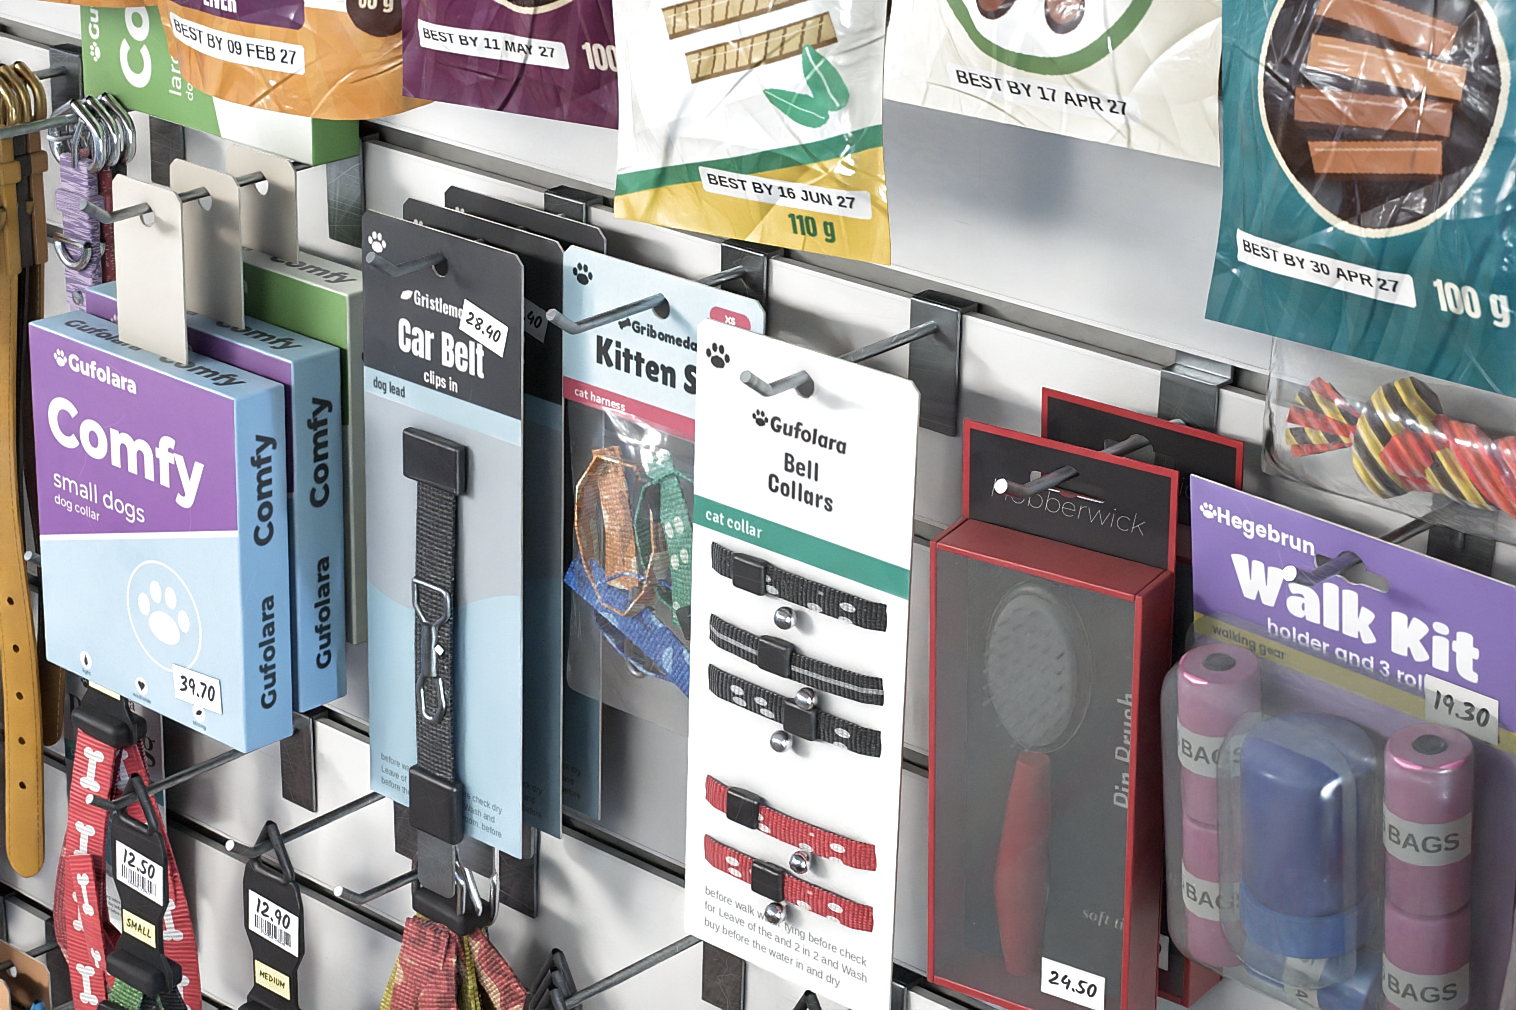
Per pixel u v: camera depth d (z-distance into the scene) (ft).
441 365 4.437
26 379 5.356
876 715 4.037
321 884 5.341
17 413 5.343
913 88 3.381
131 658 4.801
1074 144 3.935
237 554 4.563
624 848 4.886
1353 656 3.574
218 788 5.469
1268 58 3.001
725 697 4.193
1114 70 3.192
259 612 4.619
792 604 4.084
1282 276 3.077
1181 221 3.858
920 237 4.134
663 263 4.452
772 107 3.485
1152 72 3.175
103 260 5.039
